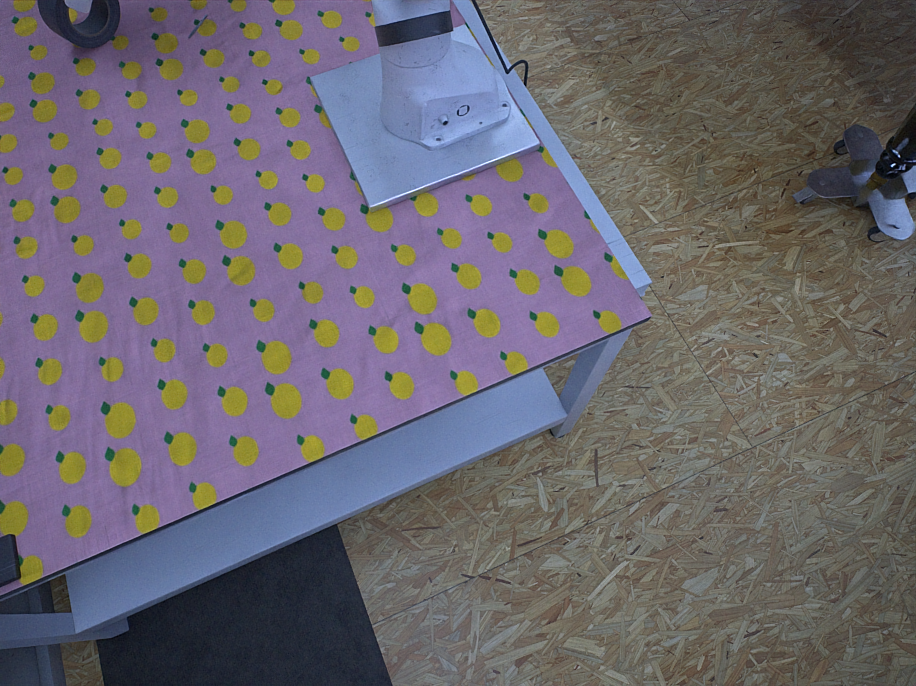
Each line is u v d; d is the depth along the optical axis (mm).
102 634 1339
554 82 2060
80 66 1158
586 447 1577
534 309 933
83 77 1146
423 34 858
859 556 1457
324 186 1033
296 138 1075
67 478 853
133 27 1194
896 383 1620
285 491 1324
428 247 981
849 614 1410
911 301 1710
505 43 2136
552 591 1447
